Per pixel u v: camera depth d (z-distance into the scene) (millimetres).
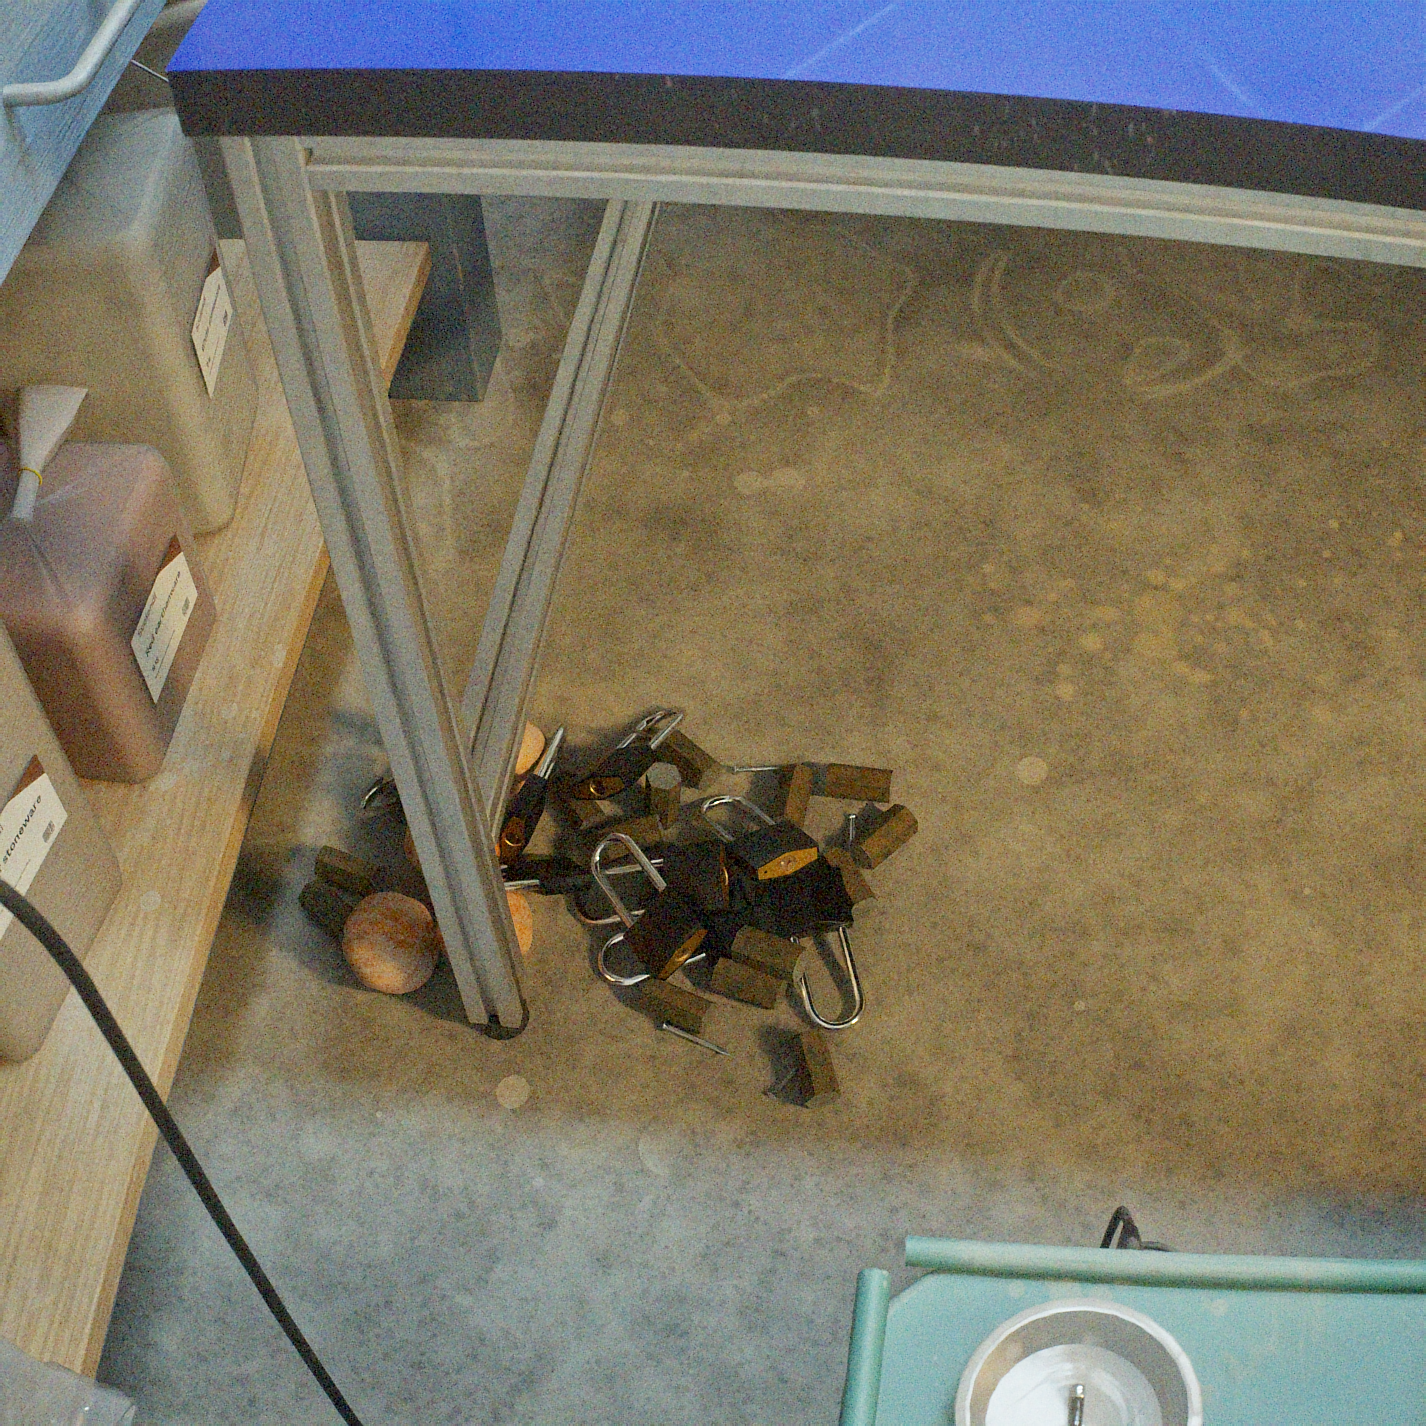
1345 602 1537
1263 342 1722
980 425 1670
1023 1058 1312
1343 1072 1289
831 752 1473
